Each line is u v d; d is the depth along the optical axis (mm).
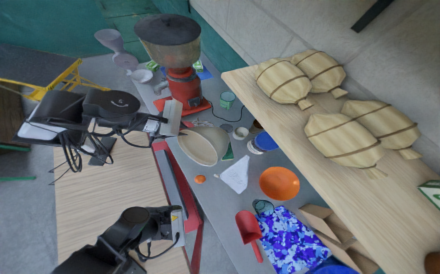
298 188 666
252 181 739
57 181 680
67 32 1754
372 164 259
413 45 265
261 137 663
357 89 377
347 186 300
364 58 333
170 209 393
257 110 362
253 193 715
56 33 1724
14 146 1435
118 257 267
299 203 712
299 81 296
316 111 375
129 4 1521
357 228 269
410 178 318
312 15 376
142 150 771
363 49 326
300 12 396
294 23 425
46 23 1610
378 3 269
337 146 260
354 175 311
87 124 261
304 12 388
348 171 314
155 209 404
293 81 297
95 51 2074
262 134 669
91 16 1697
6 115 1479
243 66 758
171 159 1450
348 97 405
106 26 1843
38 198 1351
